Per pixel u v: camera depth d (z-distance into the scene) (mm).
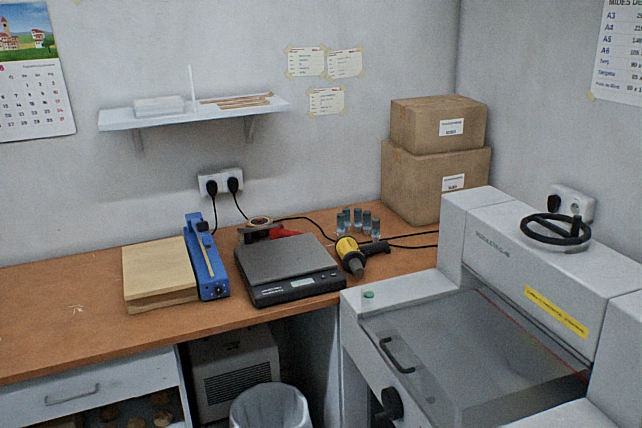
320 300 1613
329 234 2027
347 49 2033
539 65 1786
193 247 1800
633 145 1500
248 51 1903
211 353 2016
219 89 1918
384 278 1719
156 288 1557
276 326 2425
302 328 2175
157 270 1655
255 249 1801
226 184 2023
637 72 1447
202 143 1972
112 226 1971
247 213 2150
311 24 1947
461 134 2007
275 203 2179
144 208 1988
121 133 1854
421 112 1920
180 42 1809
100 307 1615
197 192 2039
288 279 1646
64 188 1857
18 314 1594
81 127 1800
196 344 2069
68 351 1425
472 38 2101
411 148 1998
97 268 1839
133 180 1933
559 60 1700
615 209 1598
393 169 2131
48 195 1847
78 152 1828
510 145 1999
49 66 1690
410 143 2000
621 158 1546
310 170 2178
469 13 2091
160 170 1954
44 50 1668
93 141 1831
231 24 1846
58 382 1413
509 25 1889
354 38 2027
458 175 2044
